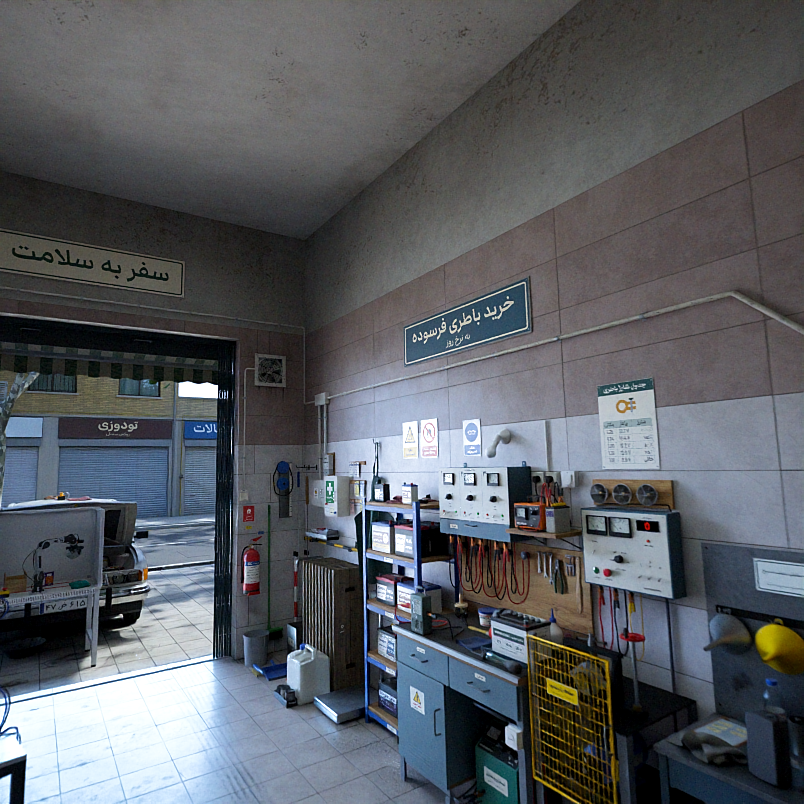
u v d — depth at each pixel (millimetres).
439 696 2827
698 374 2330
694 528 2314
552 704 2279
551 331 3017
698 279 2350
